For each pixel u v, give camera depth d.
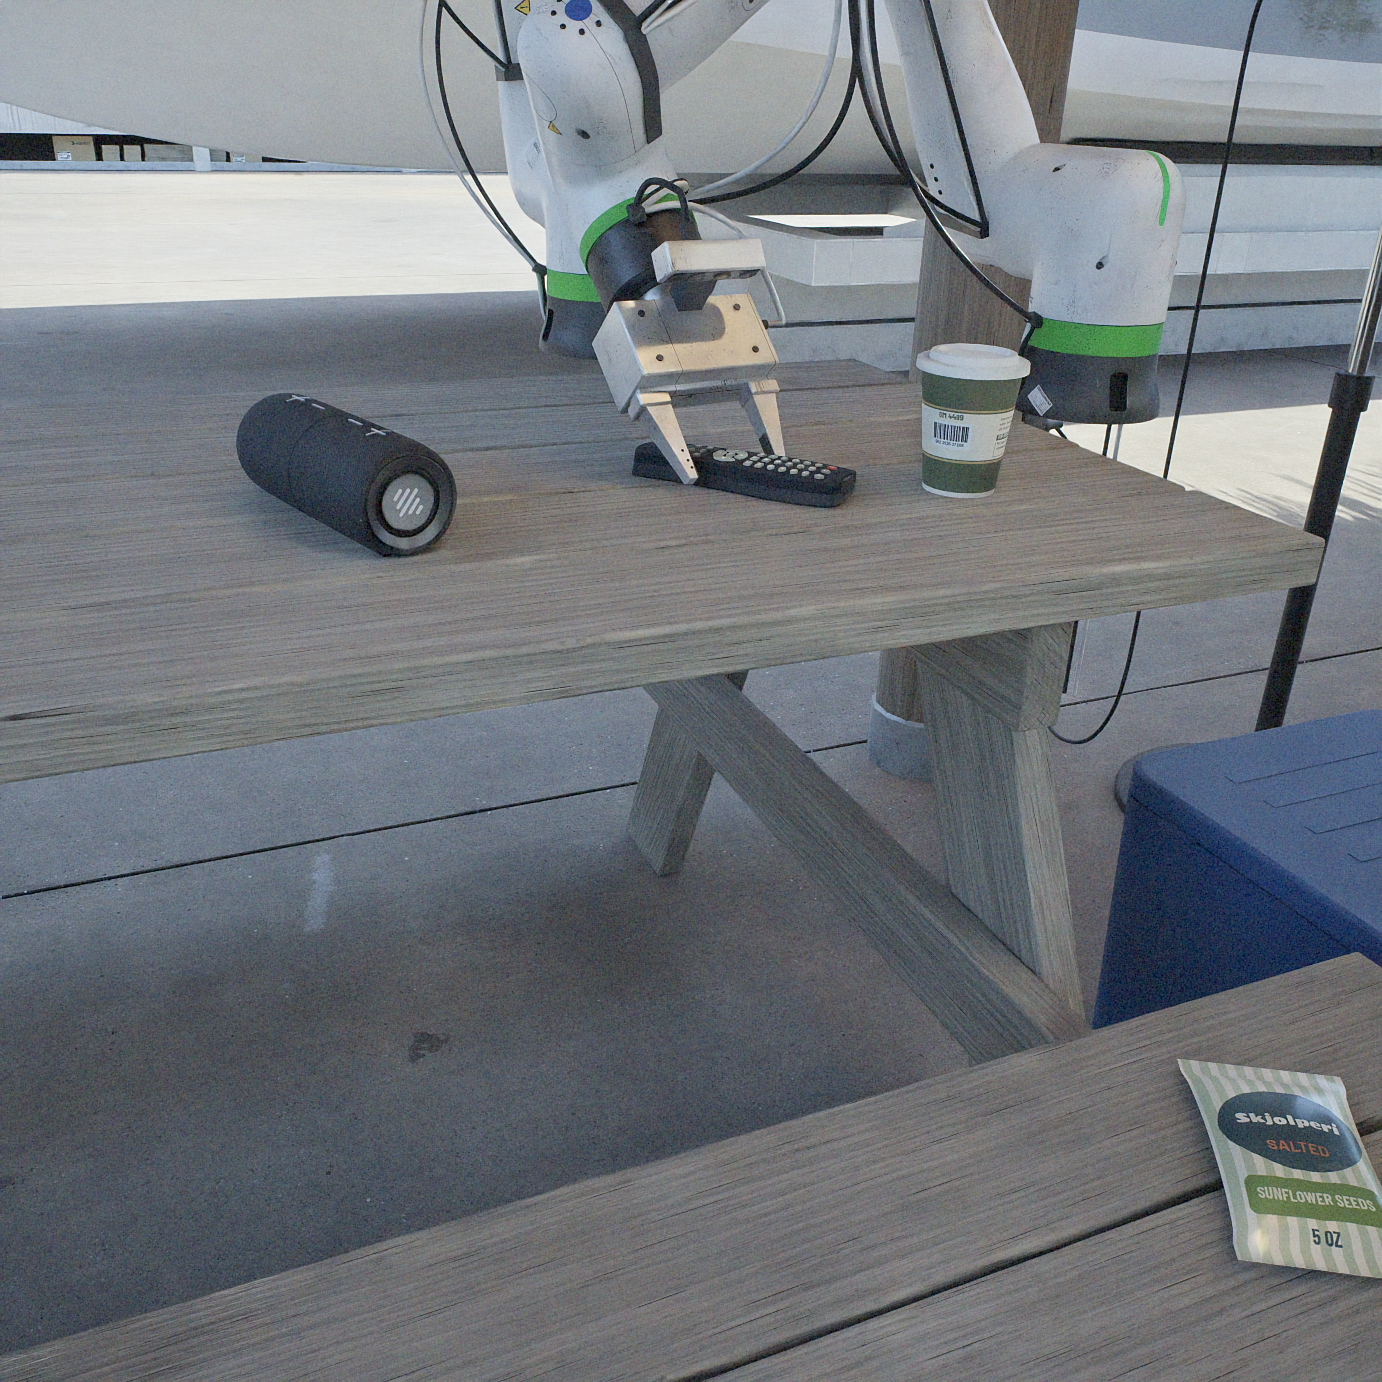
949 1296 0.696
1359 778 1.305
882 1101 0.830
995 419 1.002
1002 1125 0.813
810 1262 0.714
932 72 1.295
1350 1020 0.917
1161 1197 0.765
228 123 3.833
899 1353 0.664
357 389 1.331
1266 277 5.885
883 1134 0.803
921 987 1.115
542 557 0.878
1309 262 5.276
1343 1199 0.741
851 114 4.287
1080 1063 0.868
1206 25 4.243
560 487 1.028
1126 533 0.960
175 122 3.797
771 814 1.359
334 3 3.486
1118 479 1.097
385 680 0.709
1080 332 1.259
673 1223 0.736
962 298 1.822
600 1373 0.649
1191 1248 0.730
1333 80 4.553
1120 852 1.358
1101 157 1.228
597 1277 0.701
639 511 0.976
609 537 0.917
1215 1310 0.693
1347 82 4.581
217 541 0.886
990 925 1.069
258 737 0.693
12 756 0.646
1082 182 1.223
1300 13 4.362
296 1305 0.680
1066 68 1.729
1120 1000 1.390
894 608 0.828
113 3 3.433
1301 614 1.911
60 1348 0.653
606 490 1.024
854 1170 0.776
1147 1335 0.678
